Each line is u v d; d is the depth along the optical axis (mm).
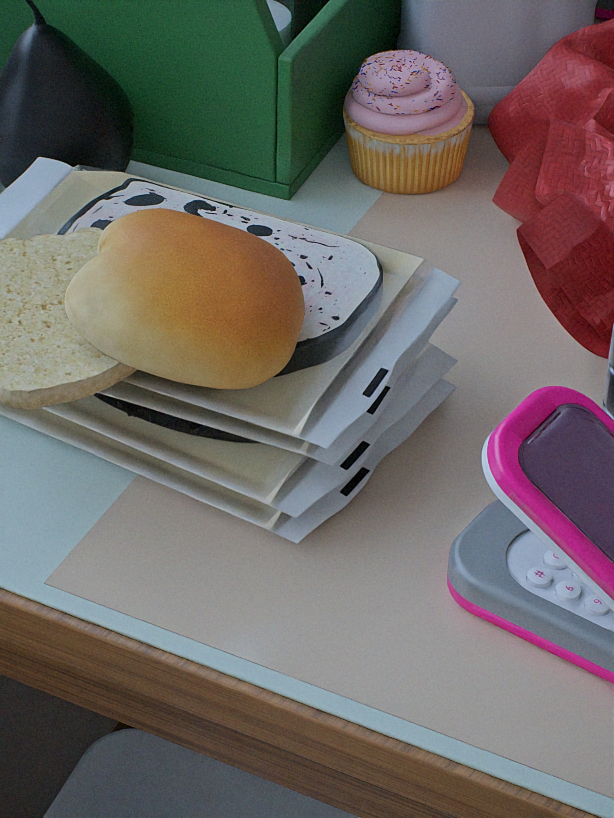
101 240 812
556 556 778
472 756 727
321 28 971
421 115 976
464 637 771
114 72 990
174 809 1080
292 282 814
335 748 746
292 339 799
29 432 857
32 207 928
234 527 814
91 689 860
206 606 780
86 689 861
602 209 901
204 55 964
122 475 838
